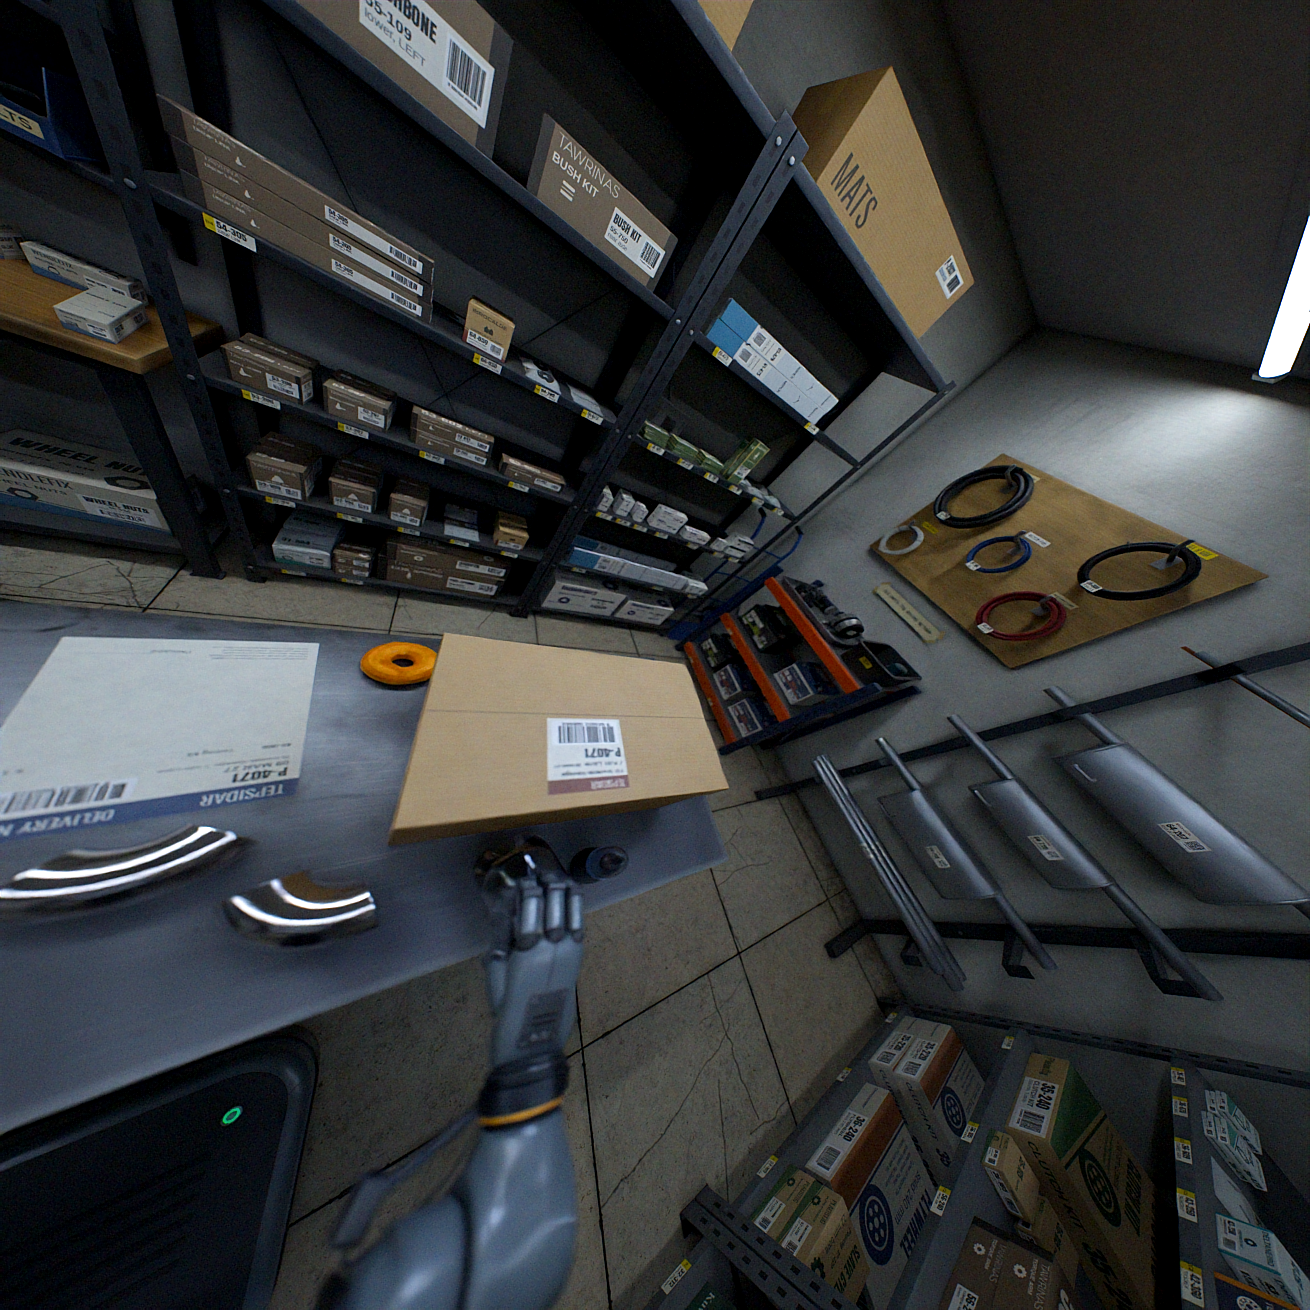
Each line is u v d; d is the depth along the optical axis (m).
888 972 1.594
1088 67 0.771
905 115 0.754
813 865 1.795
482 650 0.490
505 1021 0.291
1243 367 1.126
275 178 0.655
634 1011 1.073
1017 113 0.926
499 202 0.945
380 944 0.384
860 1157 0.959
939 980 1.469
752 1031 1.188
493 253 1.021
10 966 0.282
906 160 0.812
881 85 0.712
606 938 1.162
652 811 0.652
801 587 1.841
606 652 2.108
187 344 0.790
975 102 0.965
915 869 1.591
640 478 1.780
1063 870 1.149
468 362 1.226
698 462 1.406
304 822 0.418
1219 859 0.941
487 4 0.725
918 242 0.951
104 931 0.311
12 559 1.067
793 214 0.898
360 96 0.779
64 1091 0.261
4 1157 0.479
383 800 0.468
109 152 0.584
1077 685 1.297
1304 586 0.993
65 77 0.632
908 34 0.860
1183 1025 1.033
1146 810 1.039
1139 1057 1.081
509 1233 0.216
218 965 0.327
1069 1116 0.934
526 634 1.889
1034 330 1.557
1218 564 1.078
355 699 0.533
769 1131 1.041
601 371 1.337
